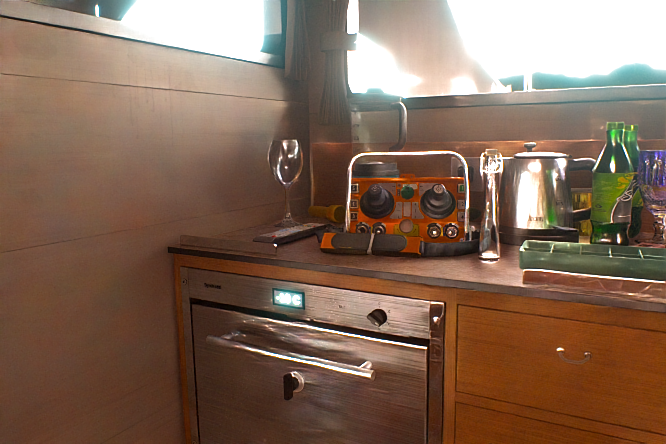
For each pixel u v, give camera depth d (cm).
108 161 97.0
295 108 148.5
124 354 102.6
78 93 91.0
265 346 100.1
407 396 86.7
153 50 104.4
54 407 90.2
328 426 95.4
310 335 94.7
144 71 102.9
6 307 82.3
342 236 97.5
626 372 70.3
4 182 81.0
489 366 79.5
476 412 81.5
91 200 94.4
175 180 111.5
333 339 92.4
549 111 122.9
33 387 86.8
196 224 117.6
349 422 93.0
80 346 94.1
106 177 96.9
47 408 89.1
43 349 88.0
